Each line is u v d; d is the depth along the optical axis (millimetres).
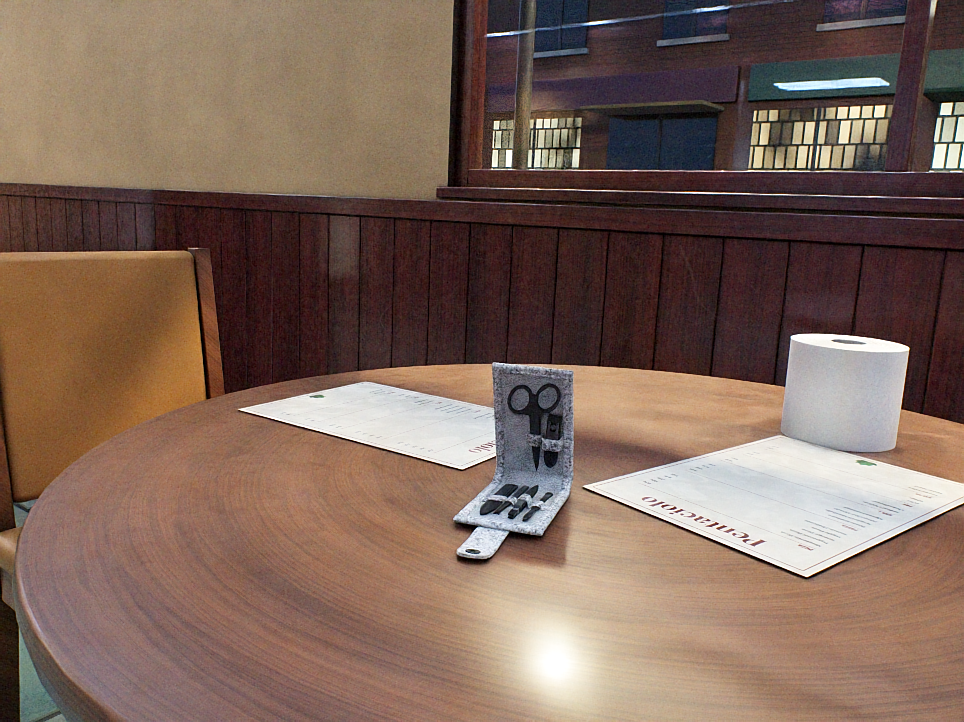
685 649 471
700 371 1799
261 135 2640
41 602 493
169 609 491
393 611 499
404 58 2227
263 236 2686
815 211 1617
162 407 1462
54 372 1318
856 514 695
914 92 1514
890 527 669
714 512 685
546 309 2031
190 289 1499
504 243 2086
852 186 1593
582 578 556
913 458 879
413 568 560
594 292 1940
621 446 875
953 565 605
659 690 429
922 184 1519
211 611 490
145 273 1432
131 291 1413
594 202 1905
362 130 2358
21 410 1281
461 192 2143
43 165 3576
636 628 492
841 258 1591
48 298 1308
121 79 3109
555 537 623
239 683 419
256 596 511
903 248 1523
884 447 900
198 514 638
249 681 421
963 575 589
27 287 1284
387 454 811
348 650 454
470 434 888
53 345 1316
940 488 775
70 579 523
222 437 845
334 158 2444
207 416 923
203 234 2893
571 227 1950
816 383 903
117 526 609
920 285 1513
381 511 660
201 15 2757
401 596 519
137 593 509
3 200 3846
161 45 2921
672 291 1817
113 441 816
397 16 2224
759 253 1688
